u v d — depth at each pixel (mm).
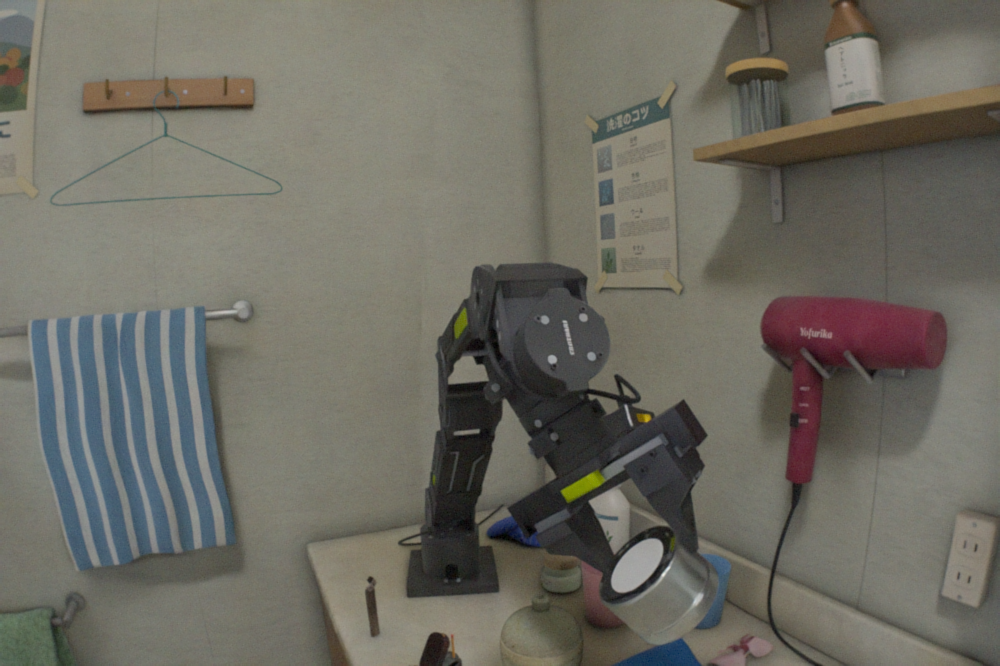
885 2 513
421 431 1161
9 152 793
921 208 524
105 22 839
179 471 901
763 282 735
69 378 811
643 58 893
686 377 887
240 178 976
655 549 434
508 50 1167
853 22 488
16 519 844
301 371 1053
